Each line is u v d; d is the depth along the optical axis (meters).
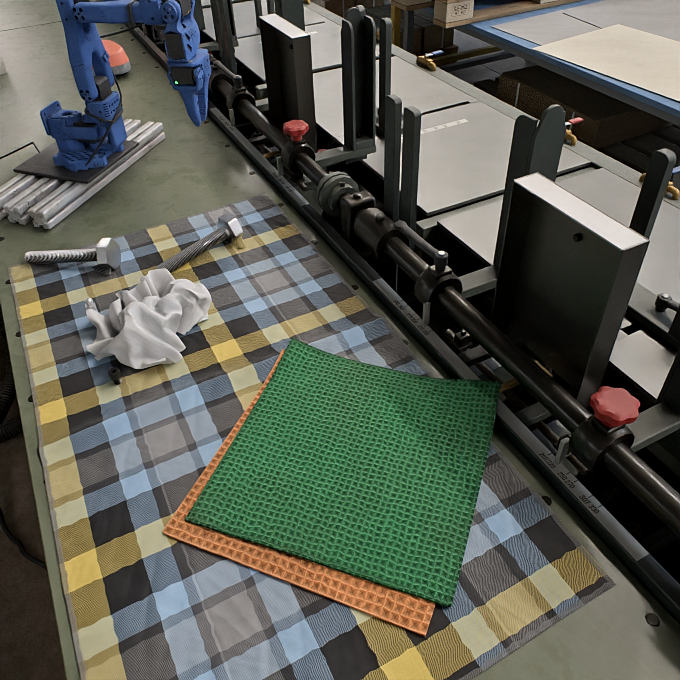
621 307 0.564
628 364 0.702
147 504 0.587
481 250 0.878
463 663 0.473
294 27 0.997
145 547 0.554
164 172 1.087
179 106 1.305
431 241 0.962
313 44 1.574
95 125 1.012
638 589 0.511
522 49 2.589
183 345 0.739
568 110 2.778
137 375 0.715
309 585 0.519
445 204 0.974
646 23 2.724
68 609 0.515
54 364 0.734
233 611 0.508
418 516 0.562
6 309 0.816
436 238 0.963
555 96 2.834
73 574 0.537
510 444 0.625
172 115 1.271
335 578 0.523
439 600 0.504
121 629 0.501
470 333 0.686
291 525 0.558
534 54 2.539
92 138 1.018
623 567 0.526
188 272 0.862
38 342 0.764
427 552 0.535
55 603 0.520
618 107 2.720
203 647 0.488
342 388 0.682
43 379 0.716
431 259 0.985
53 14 1.866
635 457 0.539
